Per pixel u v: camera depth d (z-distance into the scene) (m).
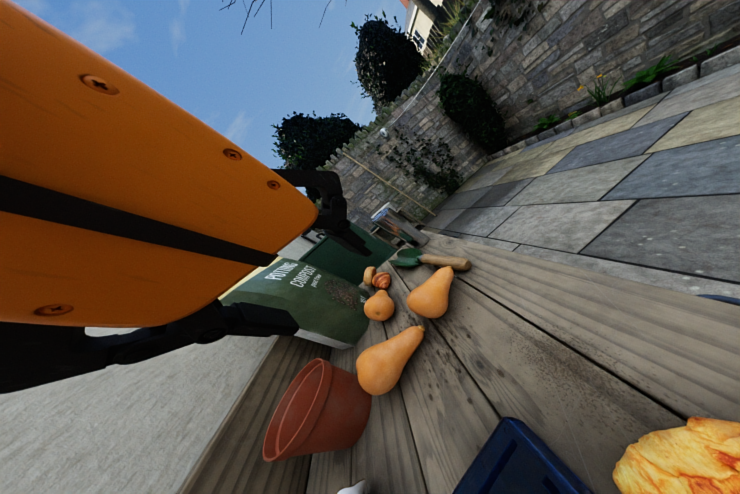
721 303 0.116
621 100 1.656
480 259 0.309
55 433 0.167
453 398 0.178
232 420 0.226
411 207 3.288
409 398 0.209
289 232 0.090
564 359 0.146
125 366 0.229
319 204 2.894
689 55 1.439
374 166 2.920
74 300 0.051
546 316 0.177
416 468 0.157
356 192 2.968
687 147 0.969
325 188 0.112
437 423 0.172
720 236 0.640
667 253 0.701
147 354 0.072
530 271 0.227
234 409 0.236
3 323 0.052
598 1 1.451
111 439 0.180
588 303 0.163
